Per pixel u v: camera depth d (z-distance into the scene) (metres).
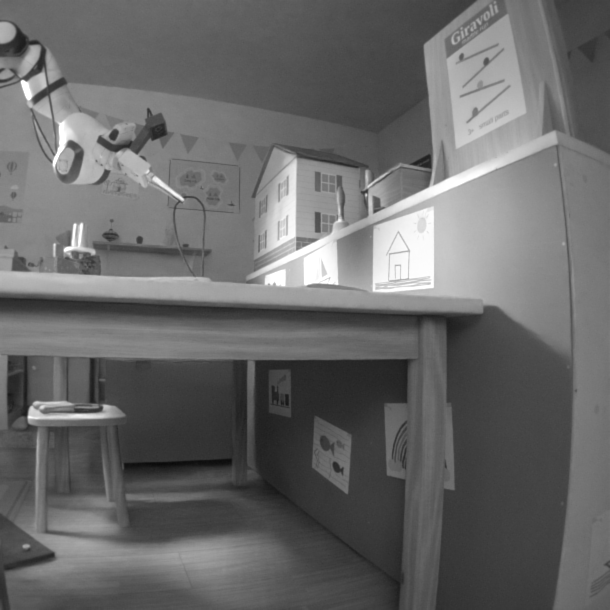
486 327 0.693
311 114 4.270
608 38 2.161
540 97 0.671
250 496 1.517
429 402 0.677
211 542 1.116
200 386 1.911
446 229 0.789
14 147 3.303
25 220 3.318
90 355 0.519
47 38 2.852
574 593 0.529
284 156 1.652
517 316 0.635
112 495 1.370
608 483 0.563
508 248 0.655
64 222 3.438
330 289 0.585
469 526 0.689
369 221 1.035
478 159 0.830
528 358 0.612
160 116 1.105
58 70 1.069
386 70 3.476
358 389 1.050
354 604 0.816
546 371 0.581
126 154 1.071
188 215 3.829
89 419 1.150
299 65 3.443
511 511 0.613
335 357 0.639
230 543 1.116
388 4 2.677
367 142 4.569
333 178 1.589
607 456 0.563
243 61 3.380
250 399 1.821
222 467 1.894
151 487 1.561
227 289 0.533
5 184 3.262
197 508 1.373
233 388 1.682
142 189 3.695
